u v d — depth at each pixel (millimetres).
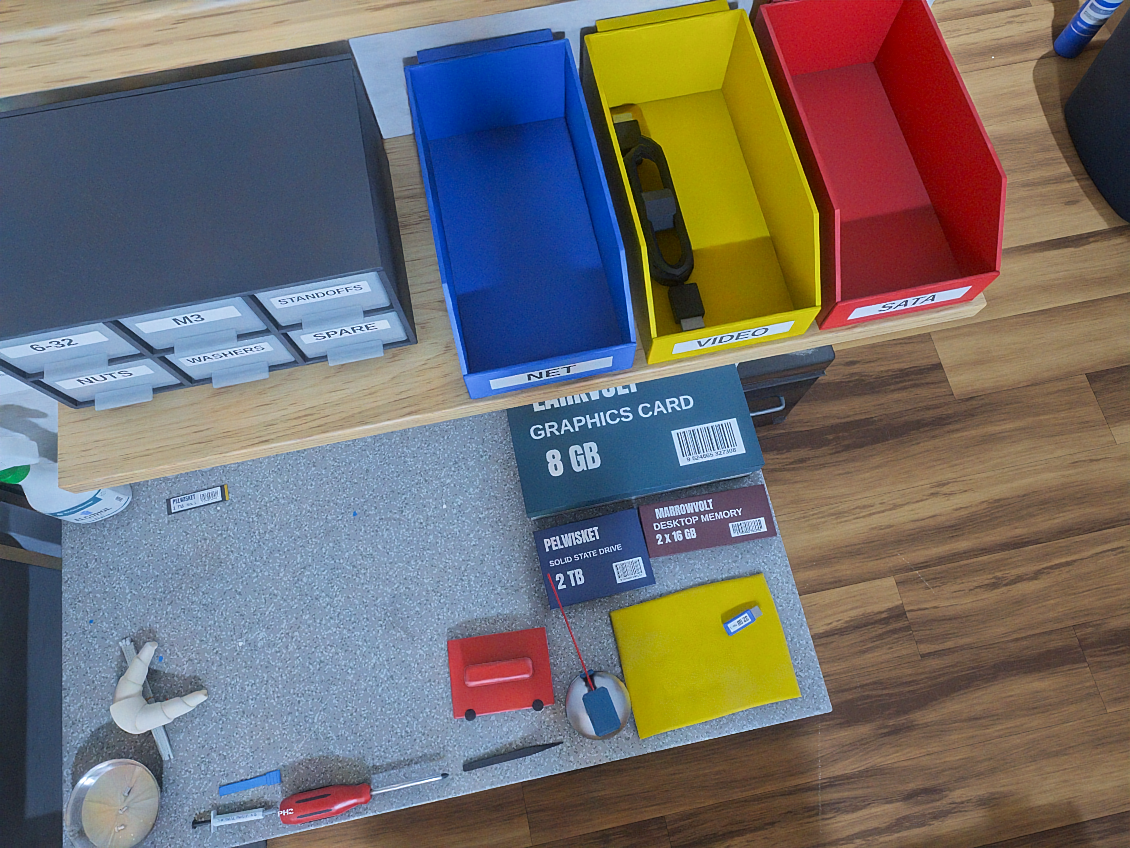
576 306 514
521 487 926
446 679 919
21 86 202
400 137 562
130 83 472
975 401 1806
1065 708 1595
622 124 548
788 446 1775
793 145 468
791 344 511
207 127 443
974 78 2095
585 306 514
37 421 880
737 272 521
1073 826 1527
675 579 954
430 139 554
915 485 1744
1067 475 1749
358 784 885
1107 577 1678
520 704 899
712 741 1581
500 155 552
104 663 928
